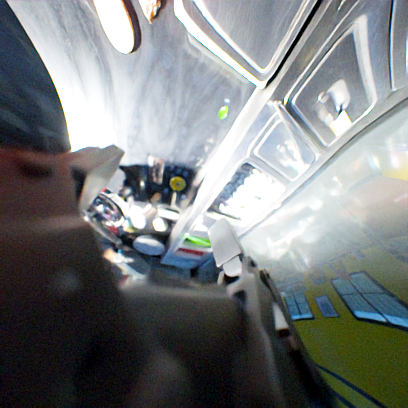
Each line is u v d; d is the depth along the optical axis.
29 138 1.079
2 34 0.717
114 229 0.832
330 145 0.335
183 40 0.259
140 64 0.288
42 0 0.241
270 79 0.280
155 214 0.766
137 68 0.294
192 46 0.267
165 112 0.388
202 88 0.340
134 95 0.344
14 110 0.935
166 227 0.797
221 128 0.430
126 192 0.492
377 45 0.208
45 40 0.266
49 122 0.988
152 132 0.434
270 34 0.207
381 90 0.246
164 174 0.567
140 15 0.238
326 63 0.214
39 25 0.256
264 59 0.231
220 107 0.380
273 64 0.236
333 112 0.266
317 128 0.303
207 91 0.346
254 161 0.394
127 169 0.541
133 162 0.518
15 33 0.706
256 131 0.327
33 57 0.747
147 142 0.460
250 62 0.237
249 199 0.555
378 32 0.201
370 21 0.194
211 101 0.367
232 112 0.390
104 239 1.182
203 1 0.186
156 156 0.503
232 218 0.670
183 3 0.187
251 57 0.229
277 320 0.055
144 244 0.926
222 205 0.572
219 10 0.191
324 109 0.279
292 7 0.194
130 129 0.420
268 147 0.355
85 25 0.249
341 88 0.241
